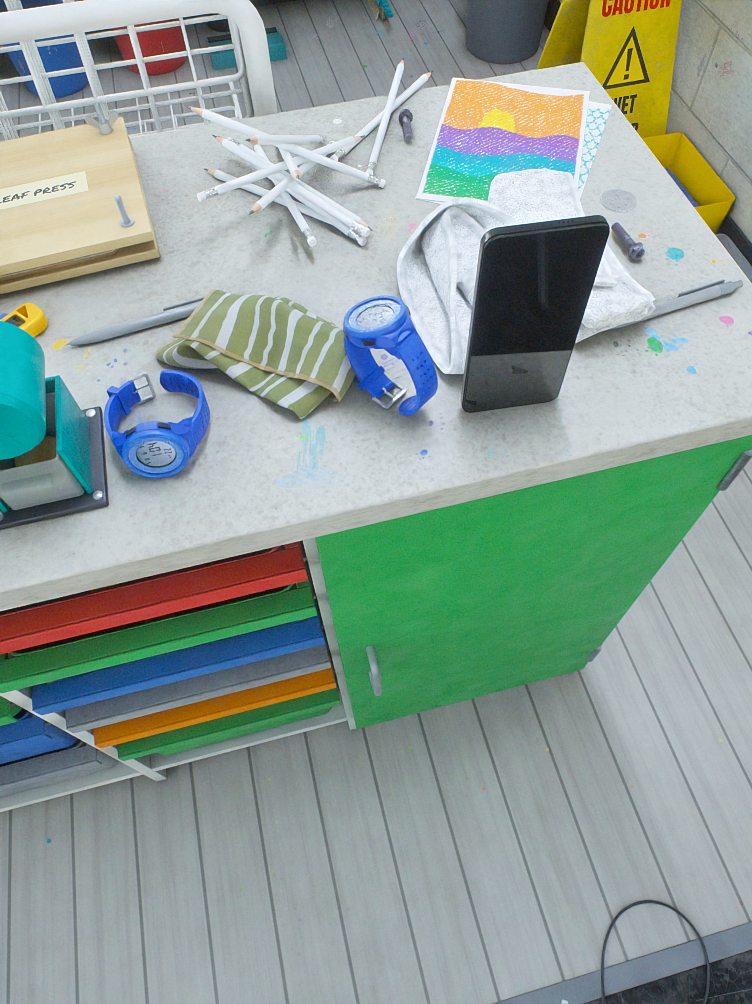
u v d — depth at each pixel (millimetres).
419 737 1206
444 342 564
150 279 616
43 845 1133
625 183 668
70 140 668
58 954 1057
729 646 1275
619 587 859
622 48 1706
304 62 2308
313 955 1049
